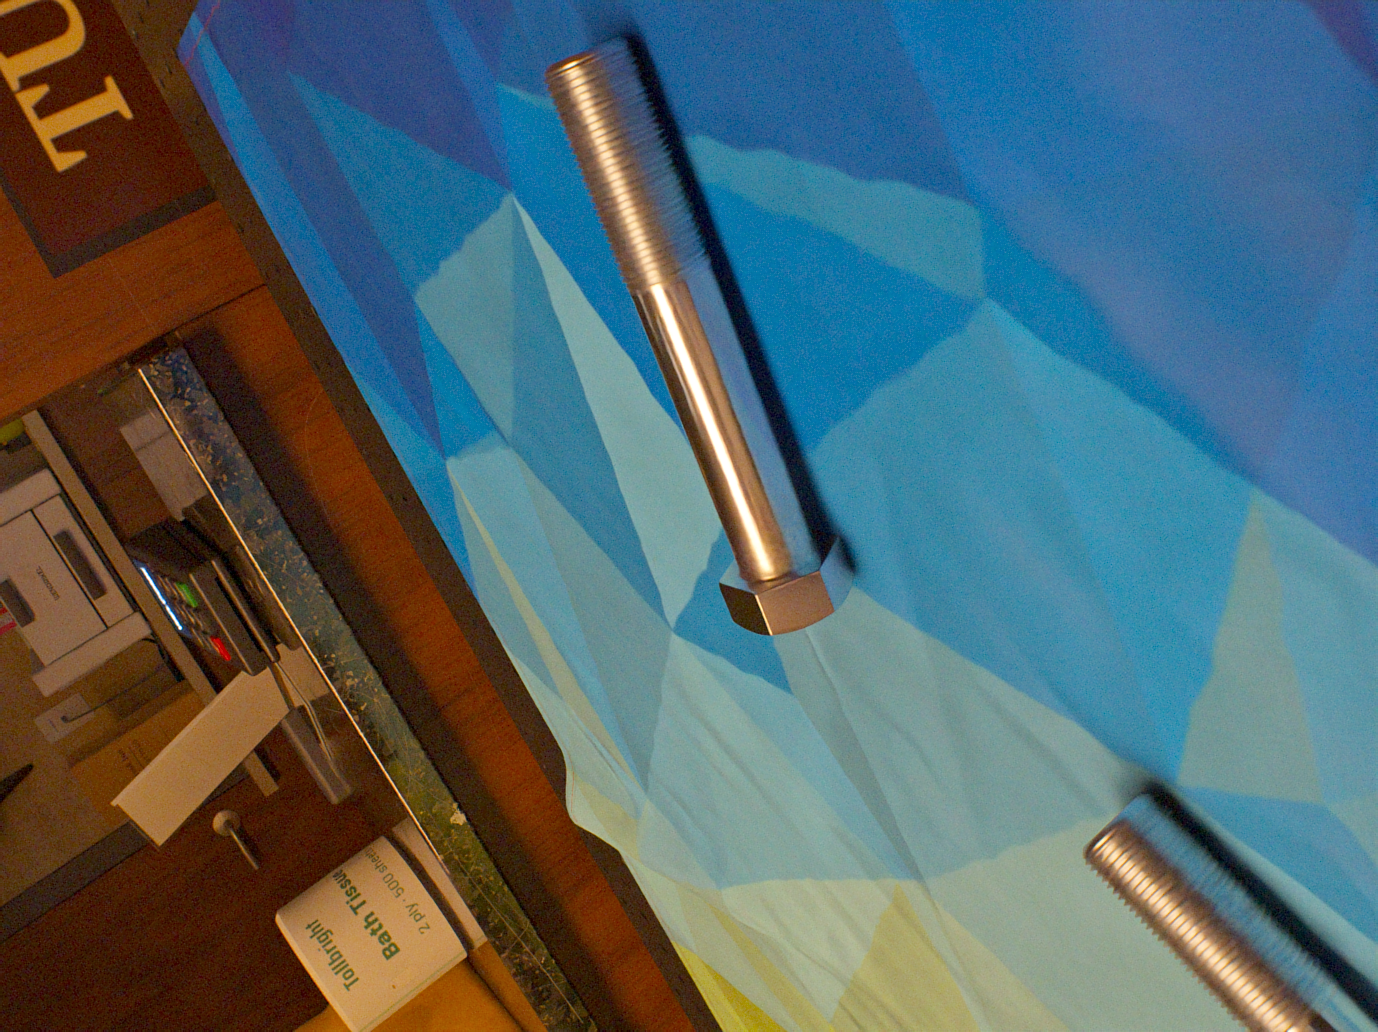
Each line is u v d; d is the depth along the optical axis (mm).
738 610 281
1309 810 205
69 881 2578
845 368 245
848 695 324
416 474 553
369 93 361
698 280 249
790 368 261
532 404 392
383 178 389
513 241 337
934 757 304
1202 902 220
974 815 304
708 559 348
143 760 2248
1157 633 213
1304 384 162
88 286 607
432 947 840
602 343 327
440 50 309
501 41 282
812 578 270
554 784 681
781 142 222
